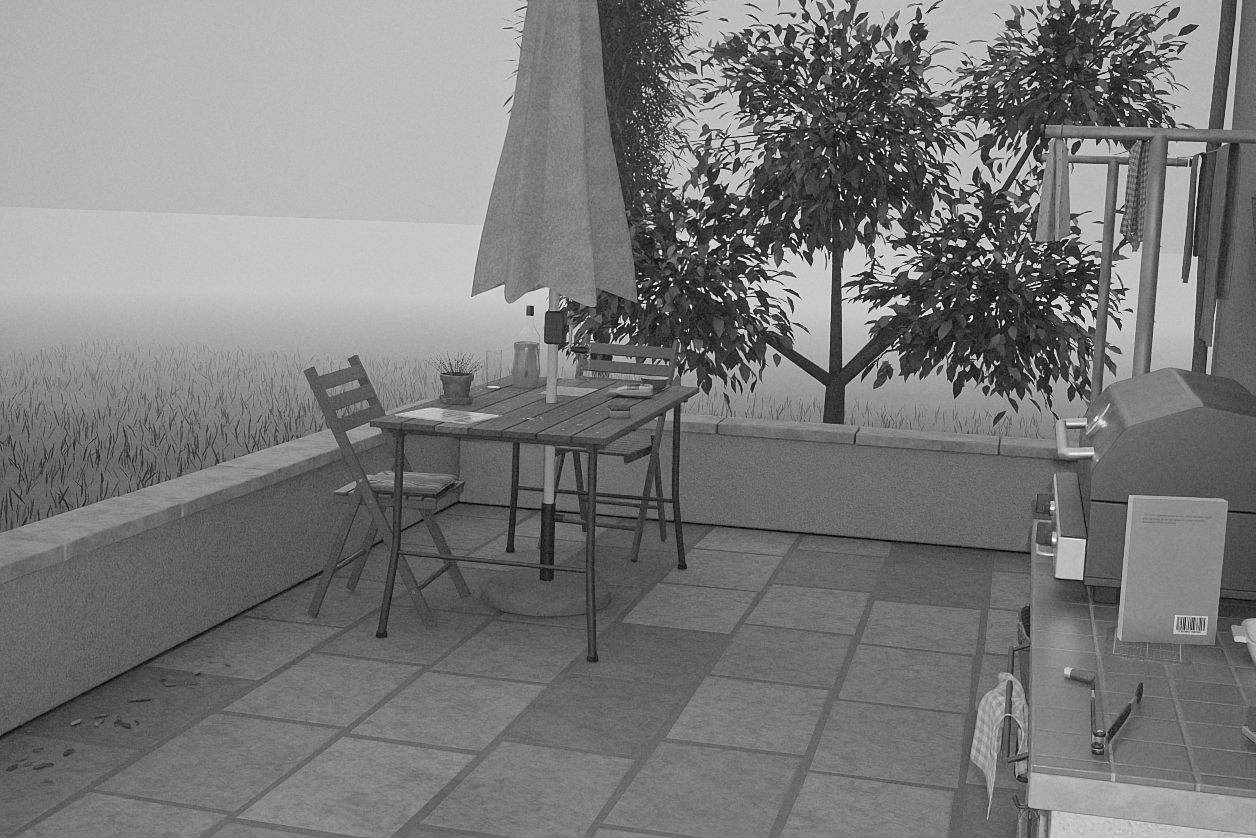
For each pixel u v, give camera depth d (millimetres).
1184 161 6008
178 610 4912
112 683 4551
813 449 6840
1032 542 3219
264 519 5438
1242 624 2432
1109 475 2655
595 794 3842
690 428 6953
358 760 4014
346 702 4459
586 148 5255
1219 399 2753
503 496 7253
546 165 5293
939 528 6739
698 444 6974
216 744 4088
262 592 5460
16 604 4100
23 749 4000
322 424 8975
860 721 4446
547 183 5292
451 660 4890
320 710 4384
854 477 6808
